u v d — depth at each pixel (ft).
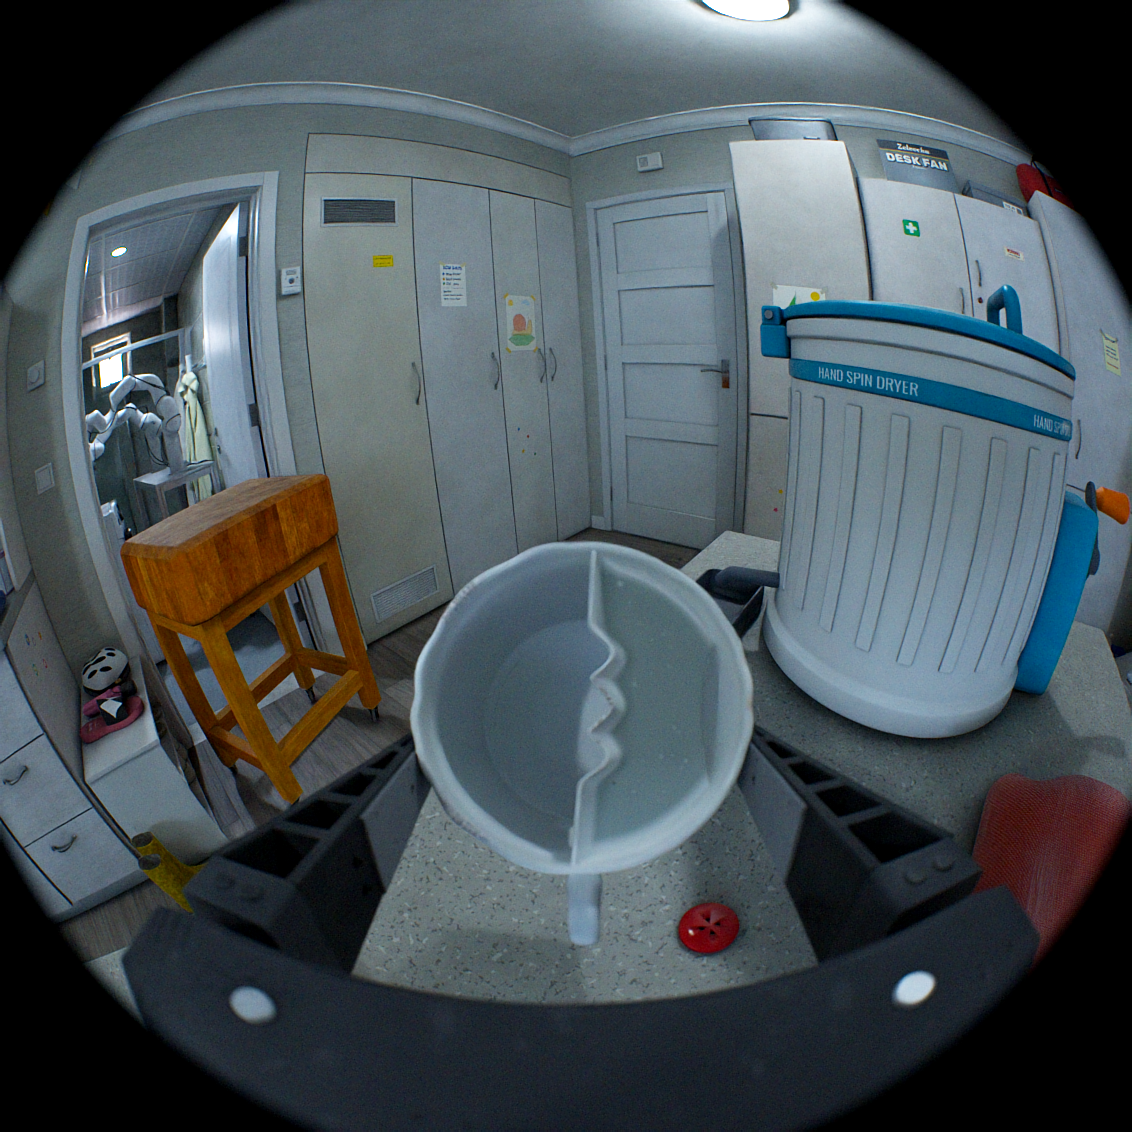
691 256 7.097
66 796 1.865
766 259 4.947
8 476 2.056
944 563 0.726
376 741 5.048
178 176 2.643
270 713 5.406
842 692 0.958
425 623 7.417
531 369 8.214
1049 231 1.893
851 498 0.858
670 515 9.404
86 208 1.704
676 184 6.524
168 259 6.240
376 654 6.673
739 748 0.378
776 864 0.290
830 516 0.934
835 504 0.912
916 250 3.866
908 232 3.808
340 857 0.237
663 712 0.414
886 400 0.725
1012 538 0.633
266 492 3.881
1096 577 3.072
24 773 1.459
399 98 4.282
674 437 8.726
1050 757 0.628
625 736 0.407
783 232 4.625
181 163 2.555
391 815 0.322
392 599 7.058
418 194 5.440
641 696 0.420
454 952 0.577
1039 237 2.249
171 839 2.849
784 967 0.486
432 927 0.620
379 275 5.503
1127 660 2.019
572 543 0.457
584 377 9.388
